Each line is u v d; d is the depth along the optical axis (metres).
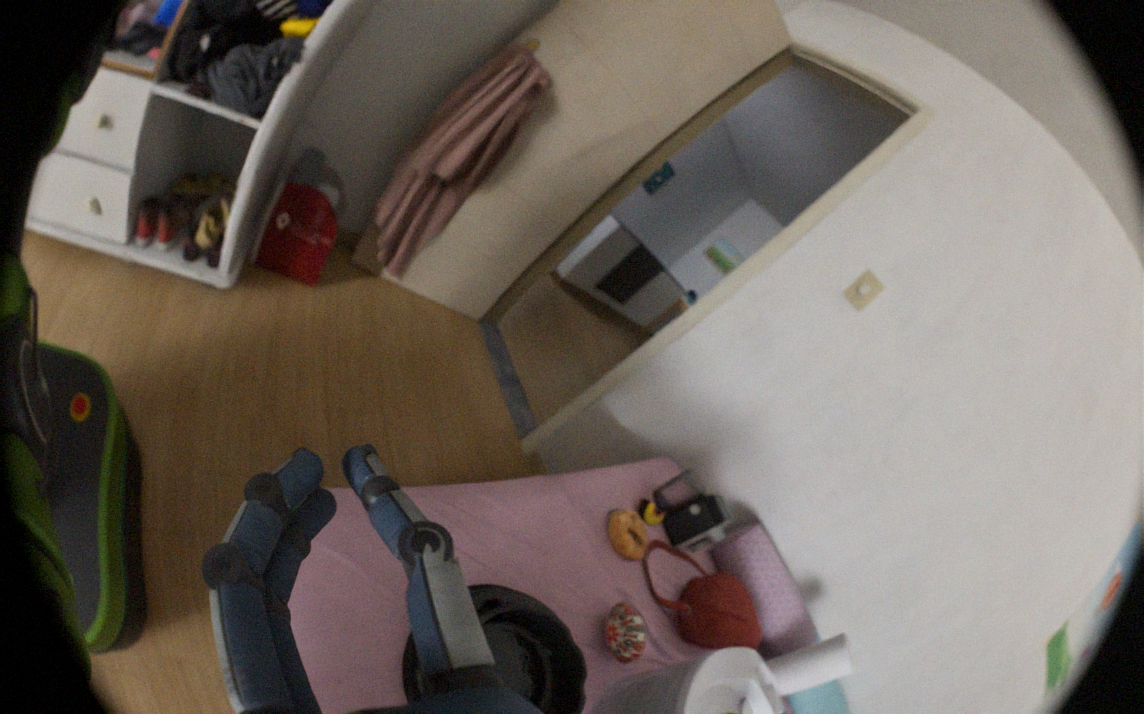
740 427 0.888
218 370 0.531
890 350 0.663
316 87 0.596
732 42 0.870
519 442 1.348
